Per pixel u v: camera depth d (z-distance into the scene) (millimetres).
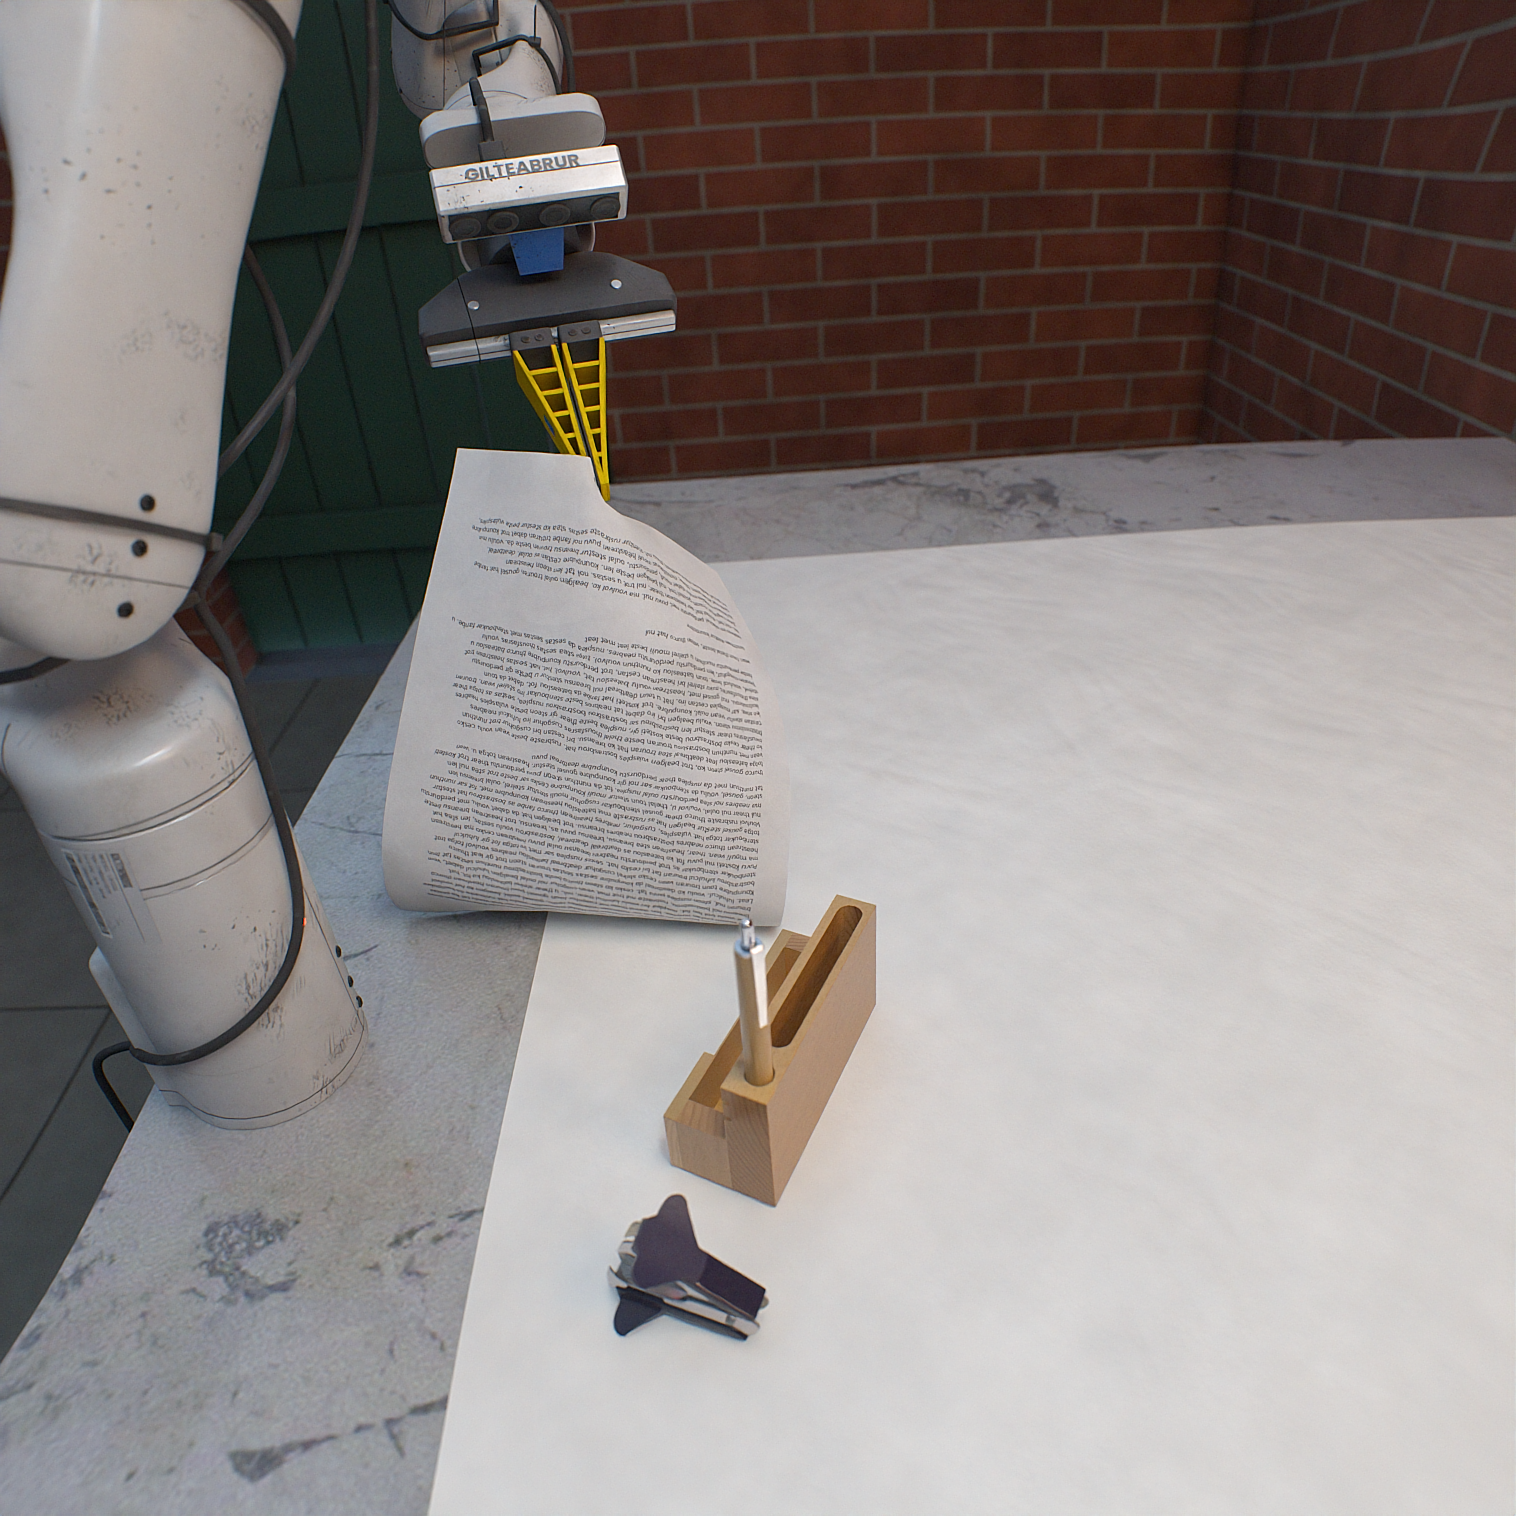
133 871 381
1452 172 1364
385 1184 438
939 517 1067
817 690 776
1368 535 964
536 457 495
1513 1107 428
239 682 395
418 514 2386
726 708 523
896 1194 421
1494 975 494
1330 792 630
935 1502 321
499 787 520
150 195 303
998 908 561
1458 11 1362
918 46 1854
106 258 298
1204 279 2102
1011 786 656
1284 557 929
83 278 295
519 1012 518
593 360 527
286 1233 419
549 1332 379
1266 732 691
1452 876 558
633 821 516
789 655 827
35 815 371
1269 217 1863
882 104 1908
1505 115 1281
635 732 506
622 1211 421
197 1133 464
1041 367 2192
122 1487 339
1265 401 1967
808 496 1147
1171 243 2061
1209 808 625
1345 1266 377
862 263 2066
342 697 2440
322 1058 471
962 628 848
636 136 1923
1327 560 919
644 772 510
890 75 1880
